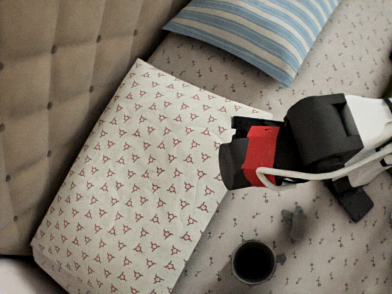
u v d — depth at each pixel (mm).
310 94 820
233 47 806
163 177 722
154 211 711
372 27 836
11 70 532
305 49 779
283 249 749
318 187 767
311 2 756
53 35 583
